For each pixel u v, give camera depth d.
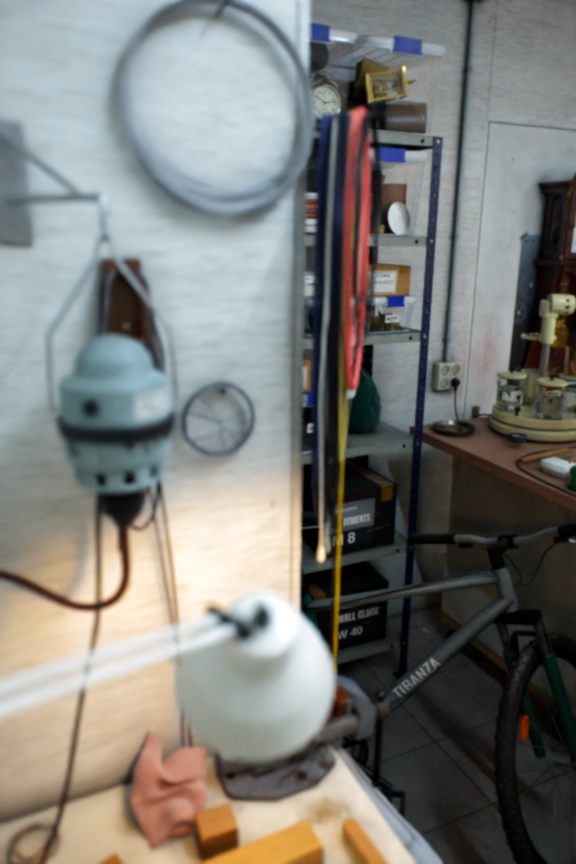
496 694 2.581
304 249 0.921
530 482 2.011
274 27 0.809
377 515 2.436
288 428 0.984
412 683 1.866
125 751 1.010
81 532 0.893
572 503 1.872
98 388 0.689
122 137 0.789
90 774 0.995
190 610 0.994
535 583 2.344
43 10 0.723
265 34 0.827
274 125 0.861
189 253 0.857
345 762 1.169
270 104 0.851
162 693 1.011
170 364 0.884
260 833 0.929
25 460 0.838
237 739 0.597
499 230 2.797
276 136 0.865
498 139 2.680
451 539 1.968
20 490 0.845
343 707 1.005
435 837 1.965
